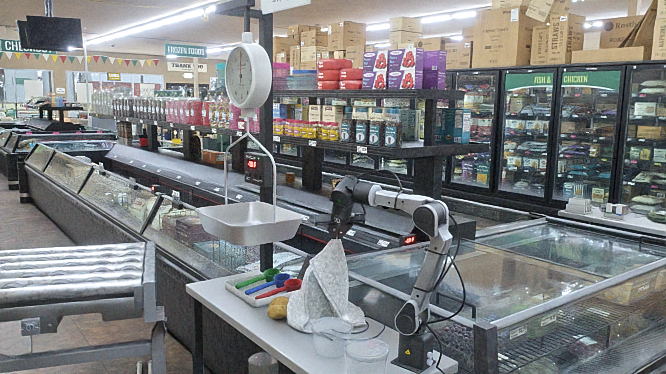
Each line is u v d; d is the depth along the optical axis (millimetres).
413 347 1405
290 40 10661
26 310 2160
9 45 13079
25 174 7833
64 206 5819
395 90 2855
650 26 5802
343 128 2953
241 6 1757
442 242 1333
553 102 6403
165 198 3779
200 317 2025
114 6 10028
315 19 11143
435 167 2881
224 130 4075
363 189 1435
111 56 20584
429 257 1356
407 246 2620
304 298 1658
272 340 1563
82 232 5269
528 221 3226
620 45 5885
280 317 1701
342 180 1483
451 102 7639
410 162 8362
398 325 1404
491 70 7121
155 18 11452
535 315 1806
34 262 2616
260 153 2083
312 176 3784
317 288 1675
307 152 3809
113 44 17137
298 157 10853
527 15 6697
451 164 7727
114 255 2822
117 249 2893
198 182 4827
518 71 6740
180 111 4783
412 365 1412
